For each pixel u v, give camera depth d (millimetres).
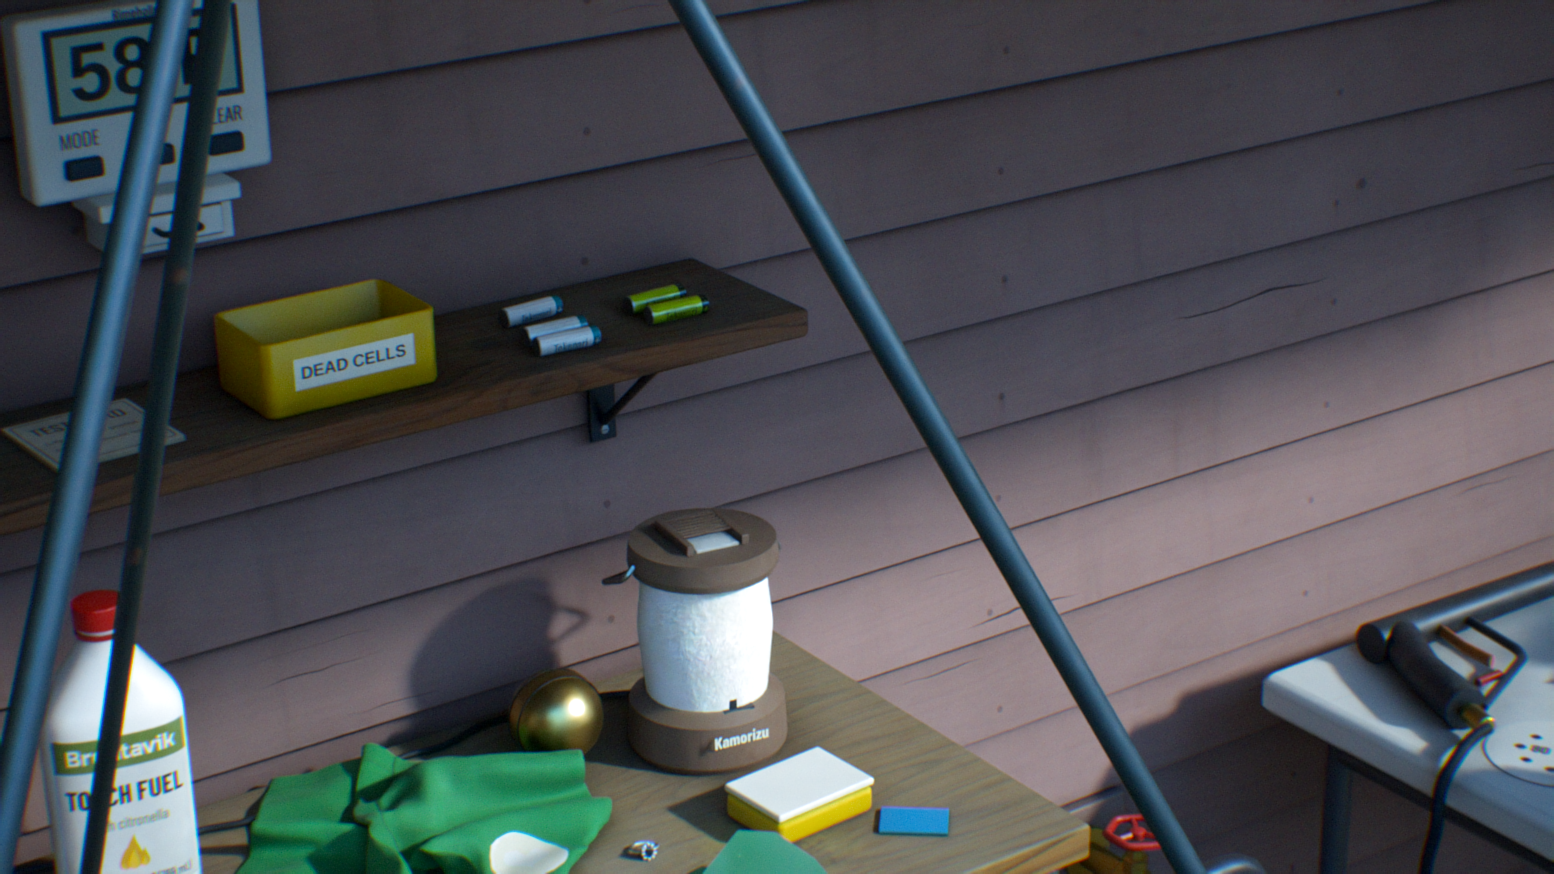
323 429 1817
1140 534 2549
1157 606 2596
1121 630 2574
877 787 2038
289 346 1813
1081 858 1986
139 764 1829
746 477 2250
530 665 2178
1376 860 2915
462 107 2002
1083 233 2395
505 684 2185
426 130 1988
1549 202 2754
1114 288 2444
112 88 1786
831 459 2296
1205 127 2436
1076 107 2349
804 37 2162
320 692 2077
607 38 2061
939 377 2348
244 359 1834
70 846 1836
